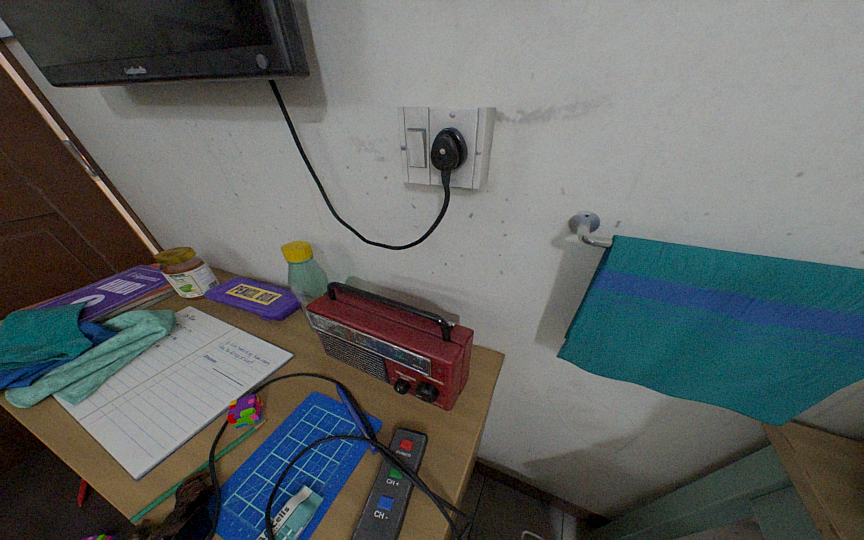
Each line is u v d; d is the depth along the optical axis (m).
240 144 0.453
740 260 0.228
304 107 0.366
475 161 0.288
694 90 0.221
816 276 0.212
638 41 0.217
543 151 0.289
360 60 0.305
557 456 0.664
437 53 0.273
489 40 0.252
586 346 0.340
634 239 0.254
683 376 0.304
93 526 0.509
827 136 0.209
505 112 0.281
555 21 0.228
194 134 0.481
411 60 0.286
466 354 0.371
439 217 0.329
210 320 0.575
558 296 0.389
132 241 0.811
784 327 0.239
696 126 0.233
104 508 0.532
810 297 0.217
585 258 0.340
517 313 0.439
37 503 0.539
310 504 0.304
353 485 0.331
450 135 0.271
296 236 0.543
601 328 0.314
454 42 0.263
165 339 0.529
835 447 0.324
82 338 0.461
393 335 0.360
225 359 0.487
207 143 0.482
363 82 0.318
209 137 0.471
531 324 0.441
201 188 0.572
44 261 0.685
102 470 0.344
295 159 0.426
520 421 0.634
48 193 0.657
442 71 0.281
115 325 0.528
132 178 0.658
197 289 0.624
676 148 0.246
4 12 0.362
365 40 0.291
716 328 0.261
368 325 0.376
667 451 0.497
